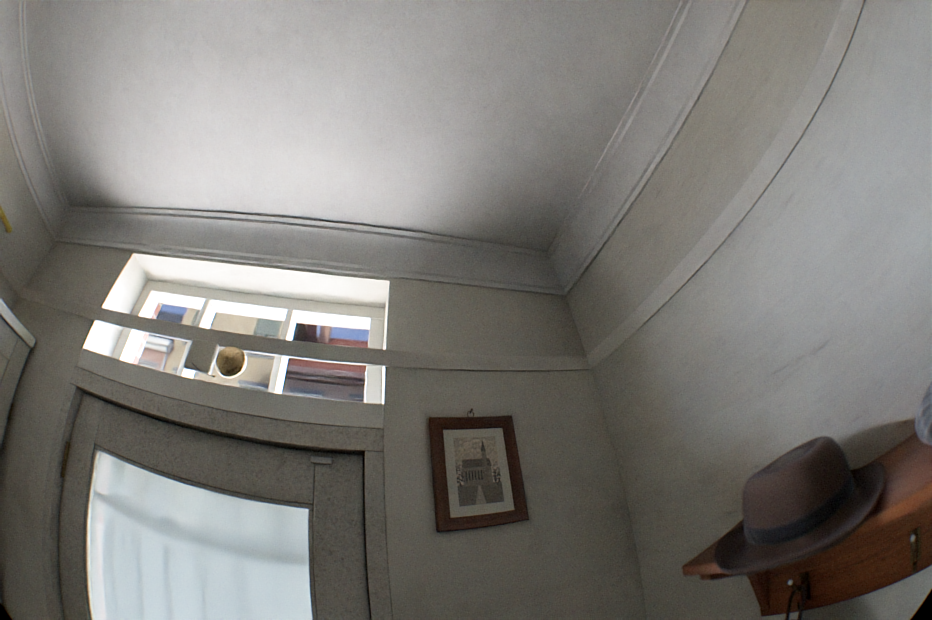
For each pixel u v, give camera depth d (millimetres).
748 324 468
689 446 550
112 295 618
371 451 639
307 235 931
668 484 572
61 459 260
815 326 317
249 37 472
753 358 444
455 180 877
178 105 534
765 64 358
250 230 877
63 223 588
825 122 260
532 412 818
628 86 665
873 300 201
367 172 824
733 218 507
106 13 222
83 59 270
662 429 643
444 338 905
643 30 536
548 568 532
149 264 775
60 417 313
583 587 501
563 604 466
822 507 124
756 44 361
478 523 570
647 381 728
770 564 122
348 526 533
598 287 987
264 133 675
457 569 503
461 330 940
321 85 613
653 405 691
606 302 940
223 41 456
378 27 530
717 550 242
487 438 725
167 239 783
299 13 464
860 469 141
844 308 260
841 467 138
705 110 560
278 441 583
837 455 152
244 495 498
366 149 769
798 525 137
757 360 434
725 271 537
